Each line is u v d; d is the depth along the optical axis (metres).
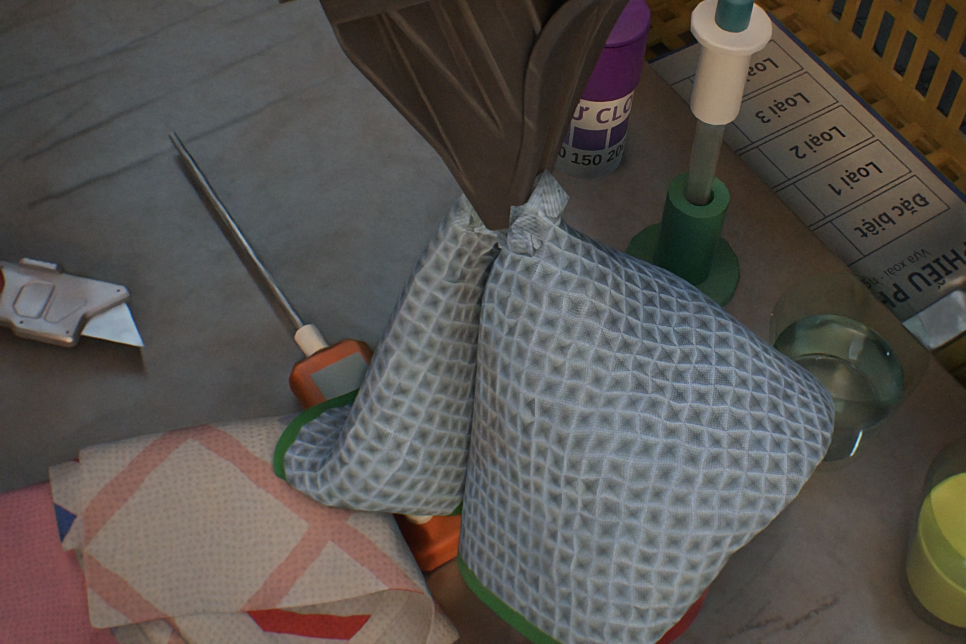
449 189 0.603
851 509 0.523
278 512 0.456
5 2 0.647
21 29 0.637
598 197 0.610
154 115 0.612
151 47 0.639
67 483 0.450
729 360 0.402
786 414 0.401
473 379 0.452
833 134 1.043
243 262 0.566
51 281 0.532
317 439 0.469
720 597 0.495
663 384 0.392
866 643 0.489
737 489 0.383
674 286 0.418
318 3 0.669
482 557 0.427
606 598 0.387
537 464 0.393
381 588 0.439
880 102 1.077
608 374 0.389
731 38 0.480
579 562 0.390
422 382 0.432
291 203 0.589
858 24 1.921
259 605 0.442
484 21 0.362
